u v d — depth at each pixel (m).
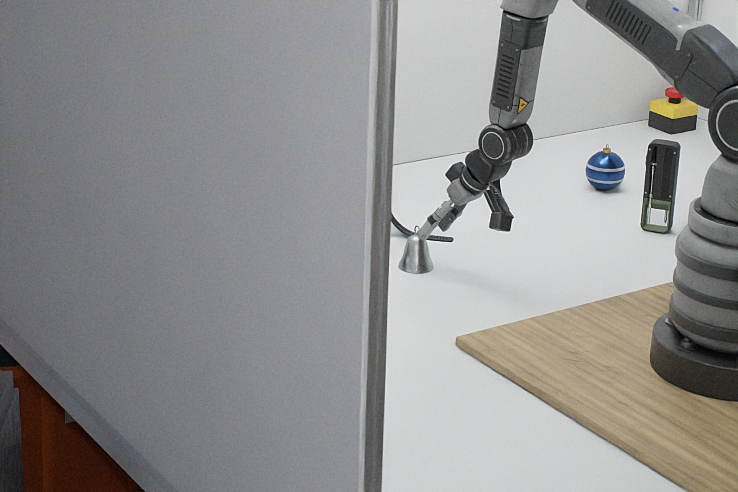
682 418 1.918
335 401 1.406
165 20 1.561
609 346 2.109
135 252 1.733
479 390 2.009
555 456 1.852
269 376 1.508
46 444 2.880
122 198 1.736
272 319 1.481
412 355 2.102
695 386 1.978
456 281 2.348
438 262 2.417
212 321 1.595
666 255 2.471
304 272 1.411
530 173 2.833
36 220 1.985
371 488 1.414
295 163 1.389
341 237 1.344
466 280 2.353
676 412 1.933
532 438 1.892
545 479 1.800
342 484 1.423
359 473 1.394
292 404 1.478
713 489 1.759
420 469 1.814
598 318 2.195
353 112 1.291
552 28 2.959
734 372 1.951
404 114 2.833
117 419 1.871
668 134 3.082
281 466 1.522
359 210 1.311
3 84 1.998
